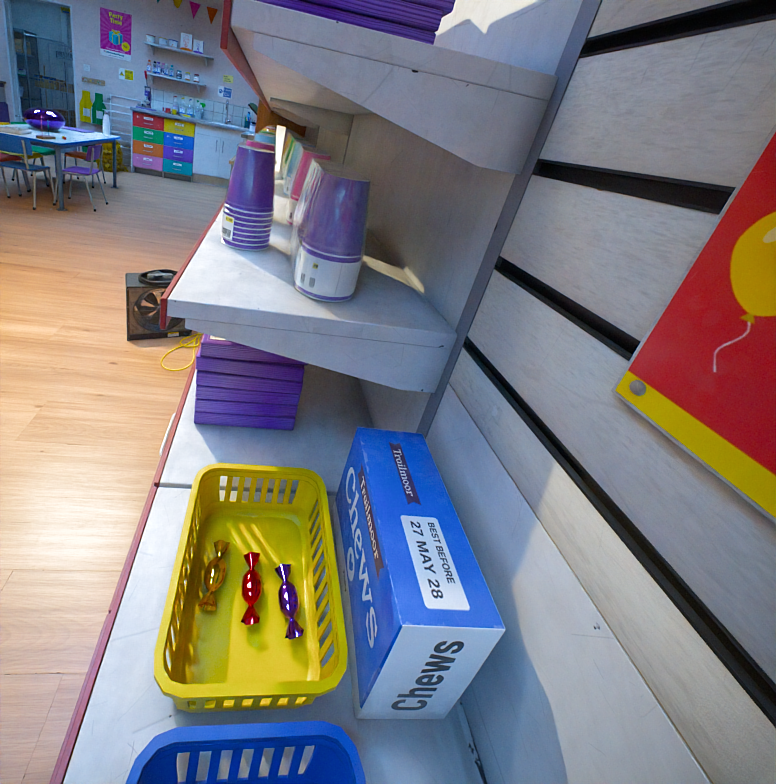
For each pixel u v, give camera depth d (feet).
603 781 0.754
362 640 1.130
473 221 1.495
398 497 1.246
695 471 0.676
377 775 1.012
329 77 1.084
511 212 1.266
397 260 2.243
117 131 18.888
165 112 18.205
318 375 2.602
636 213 0.847
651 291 0.792
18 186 11.585
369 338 1.454
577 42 1.082
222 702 1.012
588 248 0.958
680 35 0.804
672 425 0.702
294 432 2.081
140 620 1.217
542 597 0.951
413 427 1.755
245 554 1.415
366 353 1.485
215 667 1.143
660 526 0.717
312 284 1.516
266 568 1.420
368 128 3.377
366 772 1.013
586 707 0.807
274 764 0.920
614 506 0.805
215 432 1.978
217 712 1.063
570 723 0.836
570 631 0.865
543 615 0.941
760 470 0.578
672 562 0.691
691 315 0.696
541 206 1.140
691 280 0.704
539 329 1.081
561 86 1.120
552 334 1.033
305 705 1.109
